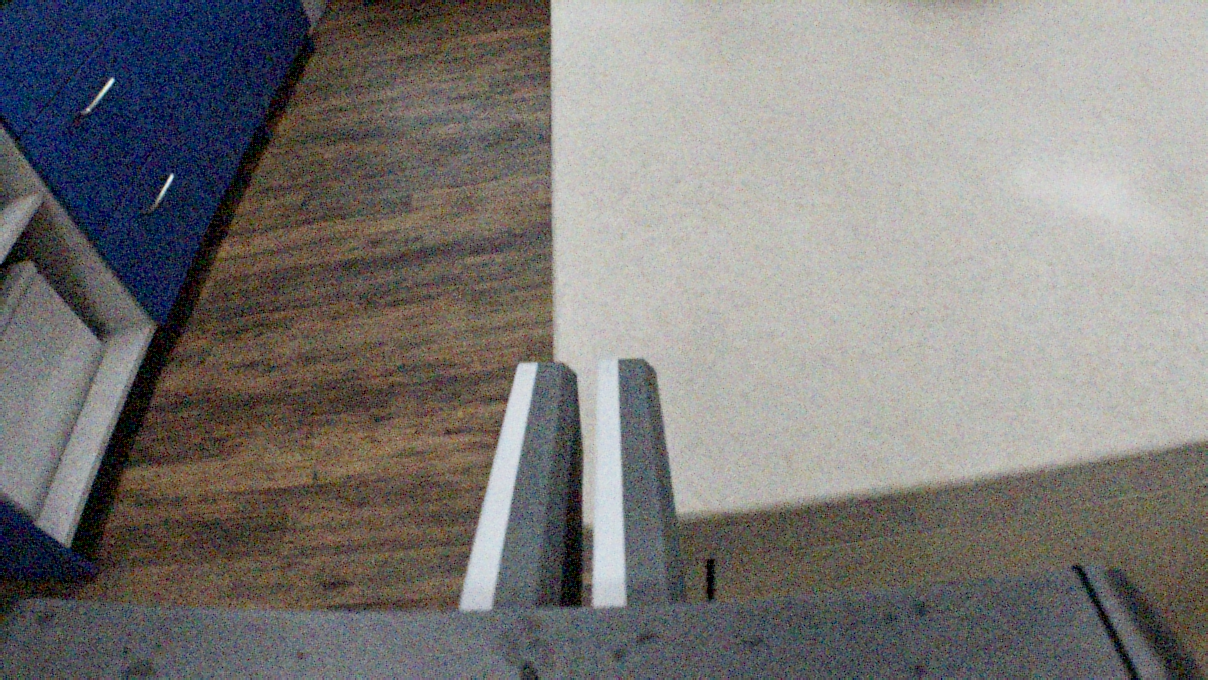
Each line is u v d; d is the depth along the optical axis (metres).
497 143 1.921
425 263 1.638
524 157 1.869
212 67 1.757
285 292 1.636
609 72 0.352
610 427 0.092
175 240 1.555
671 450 0.209
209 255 1.771
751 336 0.233
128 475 1.343
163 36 1.538
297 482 1.290
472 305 1.532
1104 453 0.190
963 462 0.195
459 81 2.176
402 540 1.192
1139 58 0.320
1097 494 0.207
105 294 1.385
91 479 1.225
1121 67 0.315
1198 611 0.357
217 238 1.814
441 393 1.387
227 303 1.639
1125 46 0.328
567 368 0.110
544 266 1.583
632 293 0.251
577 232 0.275
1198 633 0.409
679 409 0.218
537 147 1.885
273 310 1.601
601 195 0.288
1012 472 0.191
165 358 1.546
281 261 1.713
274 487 1.289
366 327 1.528
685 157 0.298
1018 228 0.251
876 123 0.301
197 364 1.520
